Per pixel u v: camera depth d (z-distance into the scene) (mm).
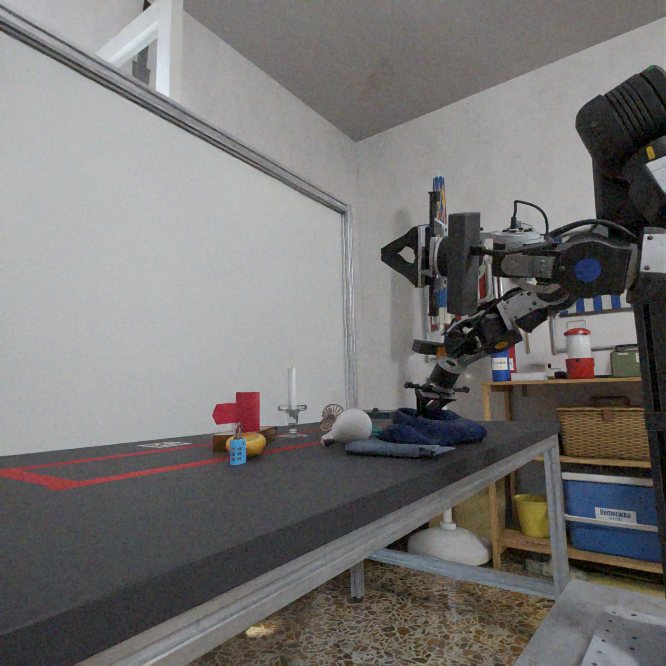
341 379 1964
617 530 1947
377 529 557
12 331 970
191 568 317
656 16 2308
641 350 645
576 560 2171
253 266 1587
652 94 517
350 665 1419
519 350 2580
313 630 1633
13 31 1015
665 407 622
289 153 2761
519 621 1663
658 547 1861
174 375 1286
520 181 2665
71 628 252
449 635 1579
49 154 1066
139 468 732
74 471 717
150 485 590
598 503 1993
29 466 780
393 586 1986
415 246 636
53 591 272
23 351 983
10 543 365
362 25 2323
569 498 2063
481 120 2842
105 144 1182
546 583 1464
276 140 2674
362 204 3325
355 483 573
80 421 1066
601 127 544
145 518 430
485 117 2829
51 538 375
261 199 1654
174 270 1319
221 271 1465
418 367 2940
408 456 775
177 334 1307
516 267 541
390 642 1544
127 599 279
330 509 453
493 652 1471
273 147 2646
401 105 2981
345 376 1984
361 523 495
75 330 1076
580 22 2335
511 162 2707
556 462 1469
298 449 933
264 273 1630
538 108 2643
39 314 1016
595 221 536
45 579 290
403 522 599
